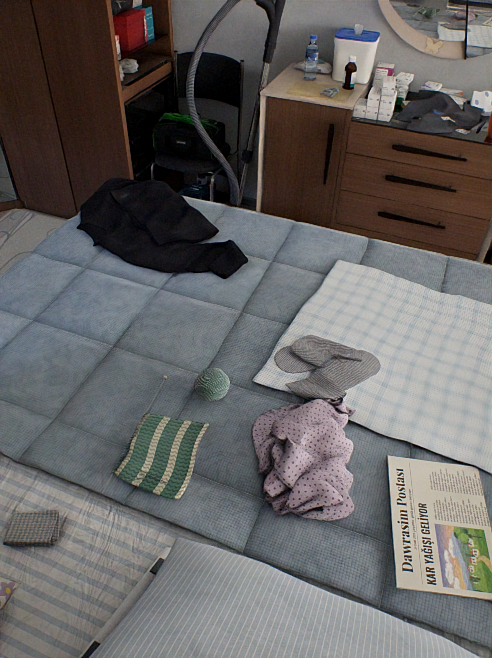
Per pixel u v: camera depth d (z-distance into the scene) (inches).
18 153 120.56
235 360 55.14
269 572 32.85
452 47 95.75
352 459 46.59
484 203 93.08
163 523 42.64
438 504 43.16
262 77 95.54
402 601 37.79
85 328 58.35
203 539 41.74
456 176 91.92
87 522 42.56
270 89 96.28
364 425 48.96
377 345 56.81
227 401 51.20
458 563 39.53
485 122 92.91
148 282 64.73
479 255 100.13
